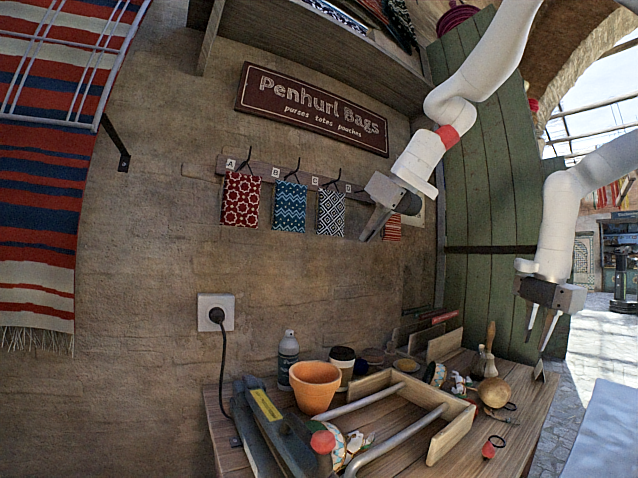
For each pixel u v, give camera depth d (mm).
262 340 565
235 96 574
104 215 410
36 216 321
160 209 475
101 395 362
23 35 183
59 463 284
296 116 635
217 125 544
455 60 905
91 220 396
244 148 576
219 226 539
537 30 2004
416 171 409
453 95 327
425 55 1087
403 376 472
